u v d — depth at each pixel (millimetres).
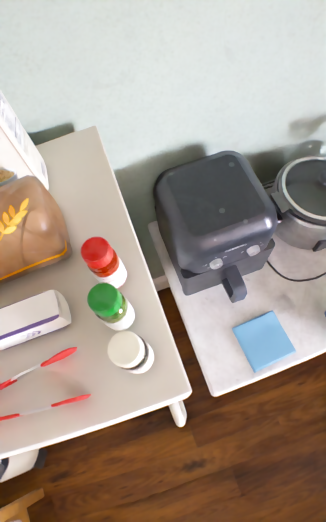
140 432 1465
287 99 779
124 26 496
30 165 485
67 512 1342
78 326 447
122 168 814
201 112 732
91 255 374
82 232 510
